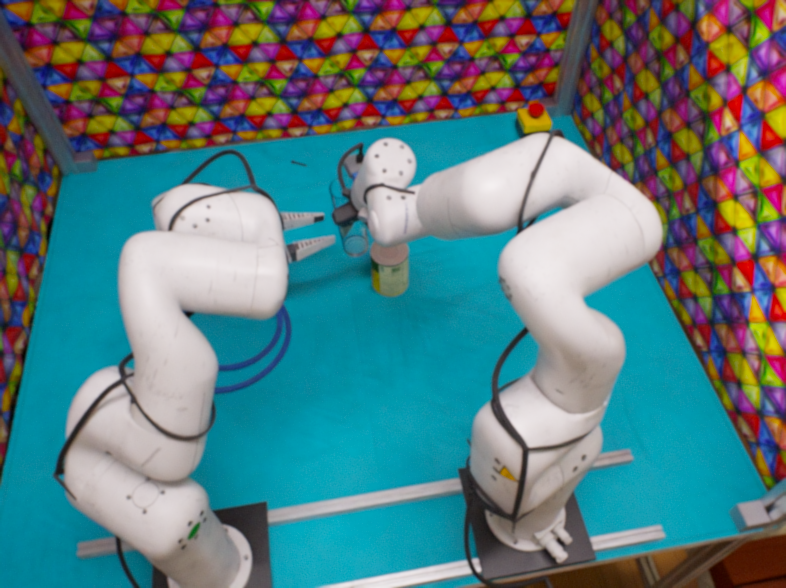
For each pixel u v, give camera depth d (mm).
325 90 1551
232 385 1206
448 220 725
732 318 1135
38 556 1036
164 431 682
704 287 1203
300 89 1537
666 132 1248
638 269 1377
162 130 1575
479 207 665
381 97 1601
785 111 927
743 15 992
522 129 1607
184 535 751
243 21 1390
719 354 1183
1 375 1176
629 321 1297
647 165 1339
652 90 1285
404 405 1190
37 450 1145
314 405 1192
